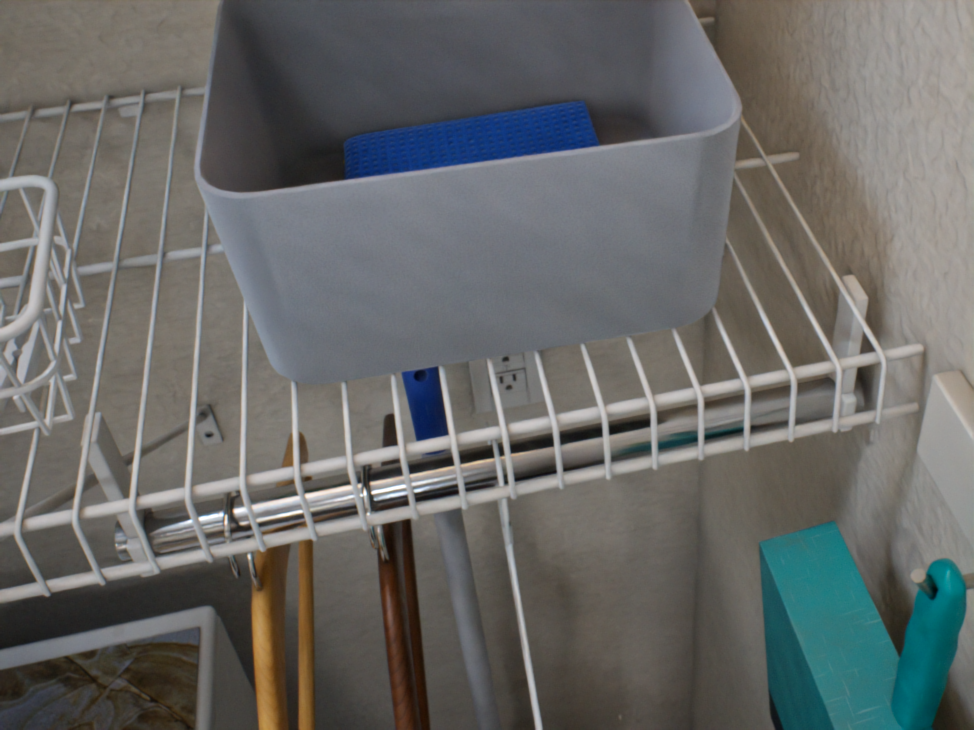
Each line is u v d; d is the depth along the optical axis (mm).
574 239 552
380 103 720
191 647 987
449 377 1077
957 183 544
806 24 706
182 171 870
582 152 518
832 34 667
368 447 1110
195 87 822
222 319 968
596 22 718
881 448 702
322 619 1264
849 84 654
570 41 722
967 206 538
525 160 514
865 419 619
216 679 990
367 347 572
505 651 1395
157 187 873
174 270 925
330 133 725
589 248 558
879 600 753
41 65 791
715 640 1335
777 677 727
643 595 1392
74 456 1024
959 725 655
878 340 677
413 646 806
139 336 958
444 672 1391
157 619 1013
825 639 615
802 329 816
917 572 498
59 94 807
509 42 713
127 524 611
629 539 1312
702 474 1248
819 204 737
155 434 1031
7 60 782
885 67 602
